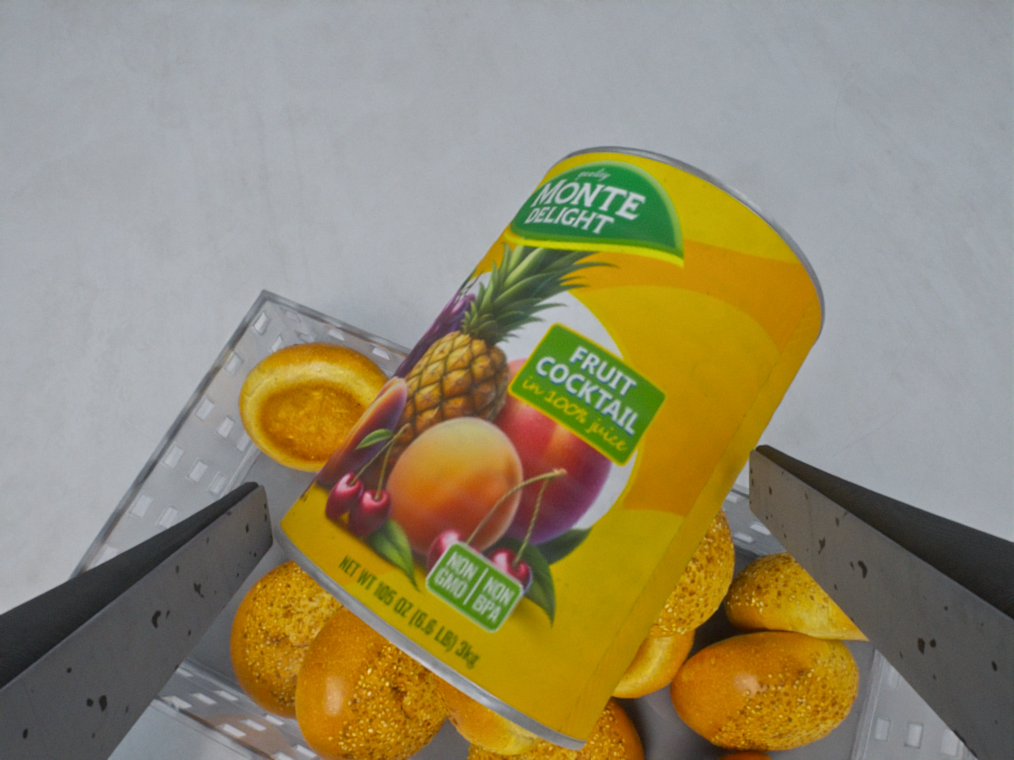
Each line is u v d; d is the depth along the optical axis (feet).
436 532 0.349
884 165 1.431
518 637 0.342
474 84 1.508
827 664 0.827
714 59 1.547
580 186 0.438
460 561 0.344
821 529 0.321
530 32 1.574
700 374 0.389
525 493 0.355
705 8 1.613
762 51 1.559
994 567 0.228
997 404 1.218
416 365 0.422
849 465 1.170
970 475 1.165
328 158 1.422
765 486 0.392
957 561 0.238
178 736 0.996
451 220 1.362
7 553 1.097
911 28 1.596
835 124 1.475
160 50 1.541
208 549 0.339
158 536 0.328
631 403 0.373
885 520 0.281
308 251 1.330
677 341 0.386
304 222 1.357
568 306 0.390
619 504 0.366
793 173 1.420
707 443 0.395
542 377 0.375
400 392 0.413
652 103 1.492
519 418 0.368
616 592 0.369
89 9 1.591
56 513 1.123
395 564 0.346
